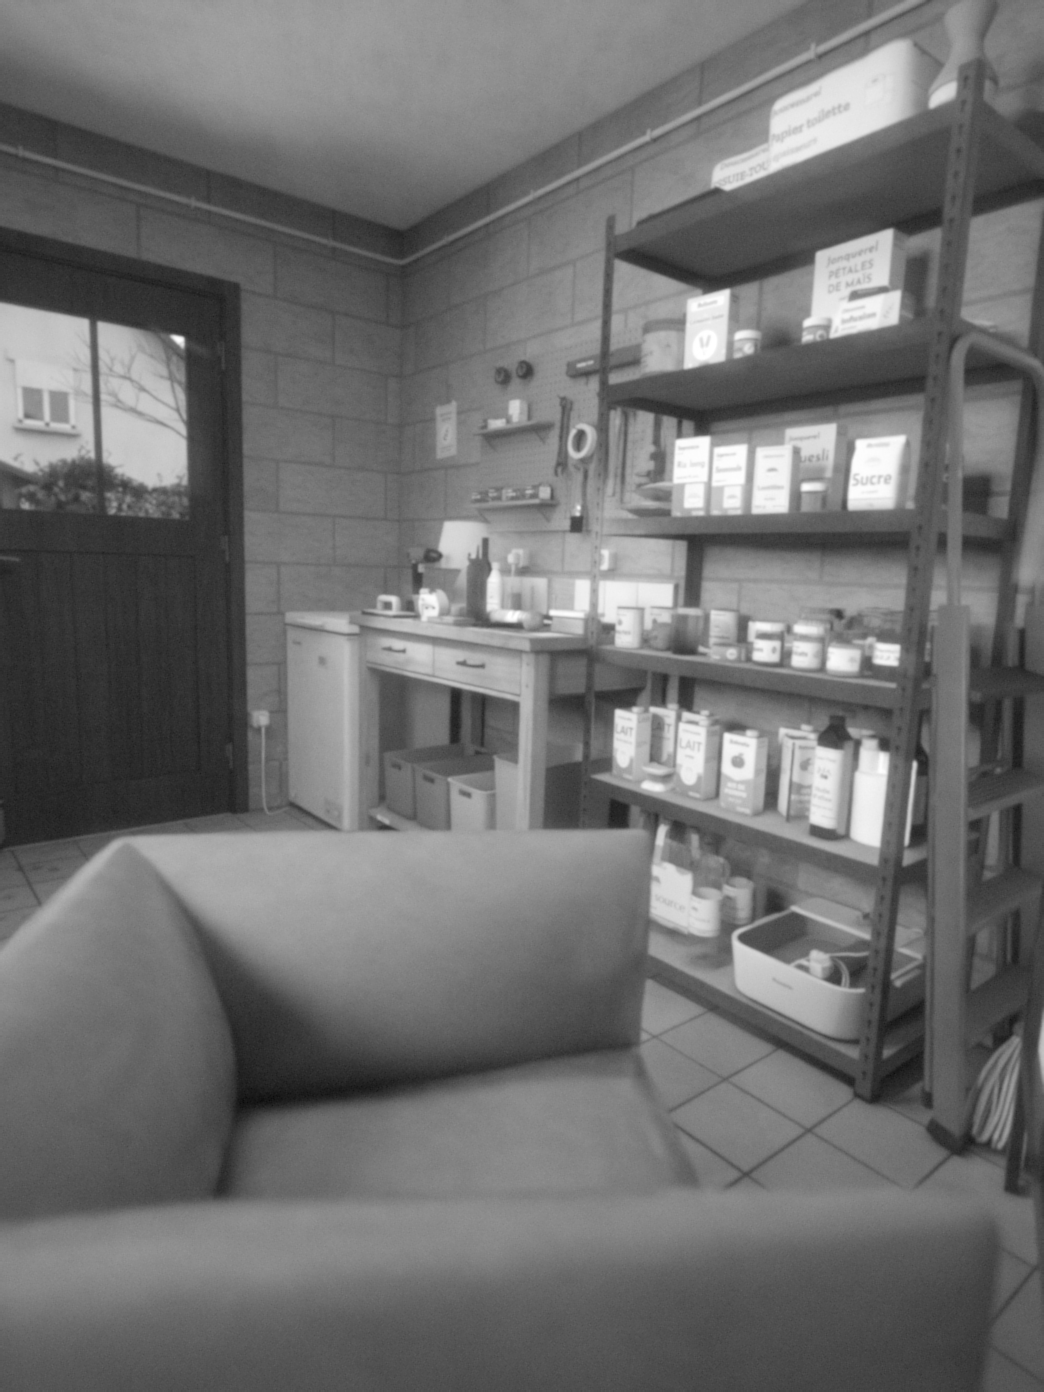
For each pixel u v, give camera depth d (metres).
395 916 0.957
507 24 2.215
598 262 2.719
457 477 3.423
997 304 1.800
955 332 1.487
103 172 2.889
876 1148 1.569
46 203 2.799
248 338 3.270
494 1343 0.410
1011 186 1.745
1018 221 1.756
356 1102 0.904
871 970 1.676
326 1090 0.938
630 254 2.156
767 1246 0.435
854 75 1.654
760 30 2.201
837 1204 0.457
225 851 0.995
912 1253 0.444
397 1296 0.405
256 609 3.439
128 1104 0.639
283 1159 0.804
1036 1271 1.300
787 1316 0.434
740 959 1.940
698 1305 0.426
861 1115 1.664
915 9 1.891
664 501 2.160
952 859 1.525
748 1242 0.435
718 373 1.871
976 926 1.540
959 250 1.457
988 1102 1.580
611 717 2.814
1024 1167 1.507
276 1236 0.425
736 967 1.963
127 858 0.960
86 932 0.776
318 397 3.482
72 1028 0.654
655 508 2.111
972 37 1.514
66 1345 0.382
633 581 2.670
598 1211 0.448
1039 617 1.744
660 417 2.520
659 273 2.229
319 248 3.399
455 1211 0.450
